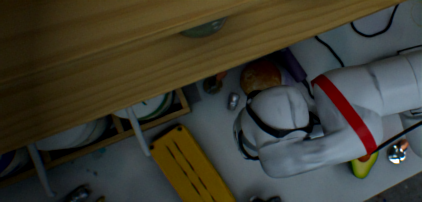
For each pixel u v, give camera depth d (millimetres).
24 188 863
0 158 723
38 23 256
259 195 958
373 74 543
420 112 623
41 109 499
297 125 530
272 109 523
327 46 1049
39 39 255
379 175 1029
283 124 522
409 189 1978
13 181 818
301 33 584
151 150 879
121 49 276
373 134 527
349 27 1076
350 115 522
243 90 970
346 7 606
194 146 901
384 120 1056
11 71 249
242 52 561
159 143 887
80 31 260
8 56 250
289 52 984
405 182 1980
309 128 540
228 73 987
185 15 276
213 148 952
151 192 910
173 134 896
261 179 965
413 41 1111
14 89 496
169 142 892
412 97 542
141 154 918
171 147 891
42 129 495
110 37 263
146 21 270
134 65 528
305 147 516
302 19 588
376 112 541
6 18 253
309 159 514
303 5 592
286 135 521
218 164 949
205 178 896
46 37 256
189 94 957
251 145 581
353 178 1013
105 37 263
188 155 896
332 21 598
